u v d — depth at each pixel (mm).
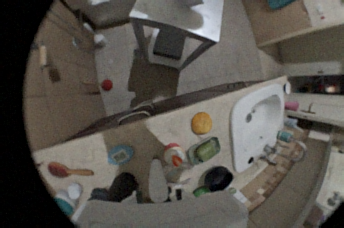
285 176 346
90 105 590
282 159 458
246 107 390
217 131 368
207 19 389
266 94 448
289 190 267
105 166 214
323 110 529
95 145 203
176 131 305
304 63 1615
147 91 1016
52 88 235
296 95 1159
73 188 128
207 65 1270
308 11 621
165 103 685
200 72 1240
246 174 449
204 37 401
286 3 797
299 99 966
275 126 567
